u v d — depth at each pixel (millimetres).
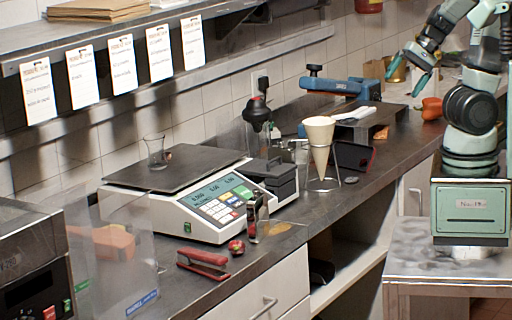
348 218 2880
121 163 2499
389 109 3037
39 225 1625
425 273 2375
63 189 2325
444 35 2679
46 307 1660
